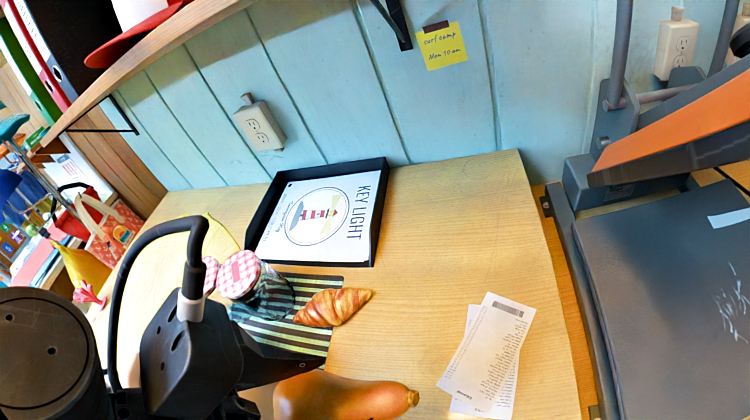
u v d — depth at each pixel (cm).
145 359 6.8
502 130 55.5
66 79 27.8
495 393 23.9
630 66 42.9
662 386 16.9
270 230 57.2
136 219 82.0
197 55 50.8
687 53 35.4
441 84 50.6
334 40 47.2
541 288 33.1
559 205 53.1
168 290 47.8
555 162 59.5
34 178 114.3
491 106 52.3
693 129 14.0
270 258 50.6
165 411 5.2
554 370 23.8
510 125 54.6
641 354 21.3
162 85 56.6
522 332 29.1
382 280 41.9
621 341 23.9
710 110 12.7
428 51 46.8
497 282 36.2
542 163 60.0
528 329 29.2
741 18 29.0
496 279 36.7
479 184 52.7
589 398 25.8
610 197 46.7
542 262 36.2
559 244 49.8
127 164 82.5
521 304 32.3
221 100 57.8
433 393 26.0
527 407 21.3
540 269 35.5
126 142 73.9
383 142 60.5
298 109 58.1
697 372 15.6
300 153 65.5
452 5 41.6
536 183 64.2
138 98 60.2
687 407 13.2
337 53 48.7
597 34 40.6
